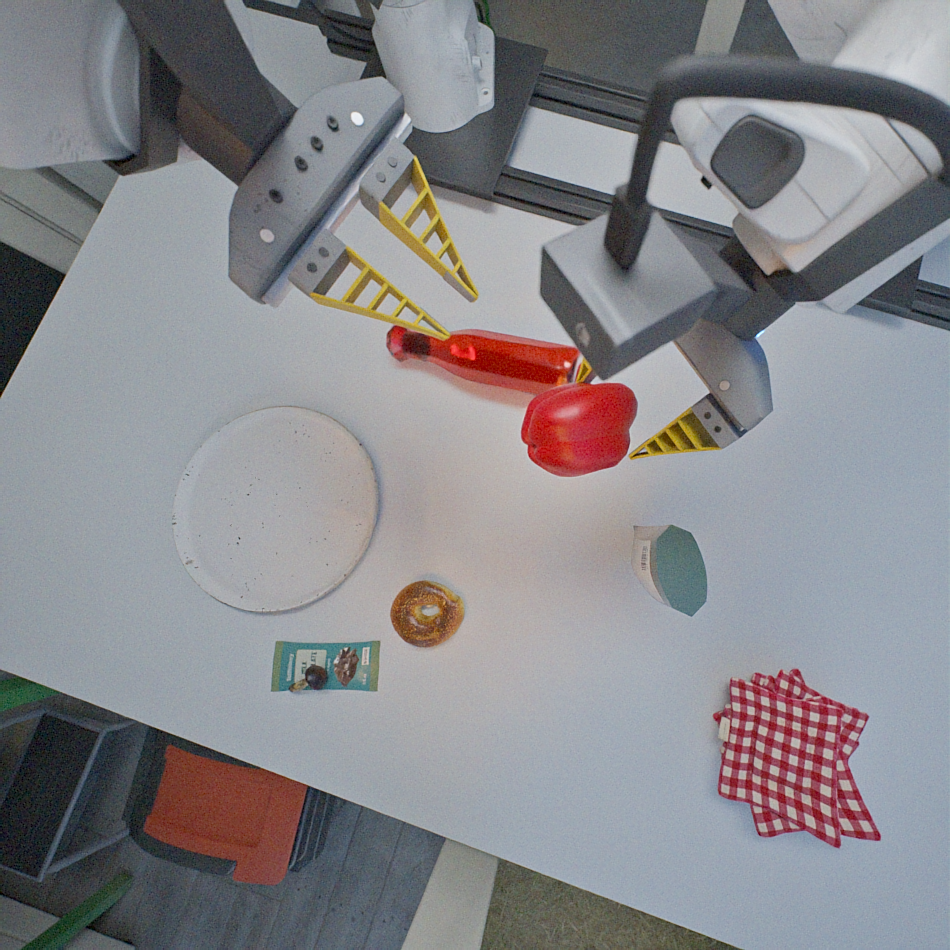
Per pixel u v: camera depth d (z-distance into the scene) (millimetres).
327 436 594
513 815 527
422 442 600
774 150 138
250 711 550
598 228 117
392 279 638
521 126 675
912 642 552
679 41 1559
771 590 564
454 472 593
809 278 162
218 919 1148
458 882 519
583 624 560
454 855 556
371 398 611
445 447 599
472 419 604
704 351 220
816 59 185
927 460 587
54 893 1163
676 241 119
